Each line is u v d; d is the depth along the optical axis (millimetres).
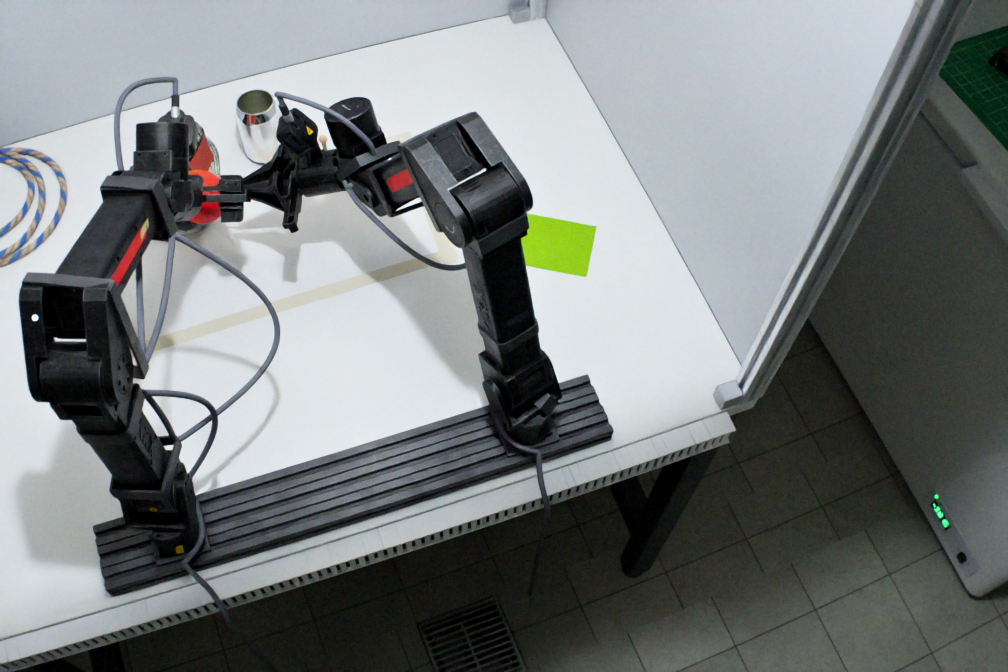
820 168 1028
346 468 1239
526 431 1218
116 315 858
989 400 1800
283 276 1416
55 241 1434
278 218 1468
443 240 1458
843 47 918
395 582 2064
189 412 1301
